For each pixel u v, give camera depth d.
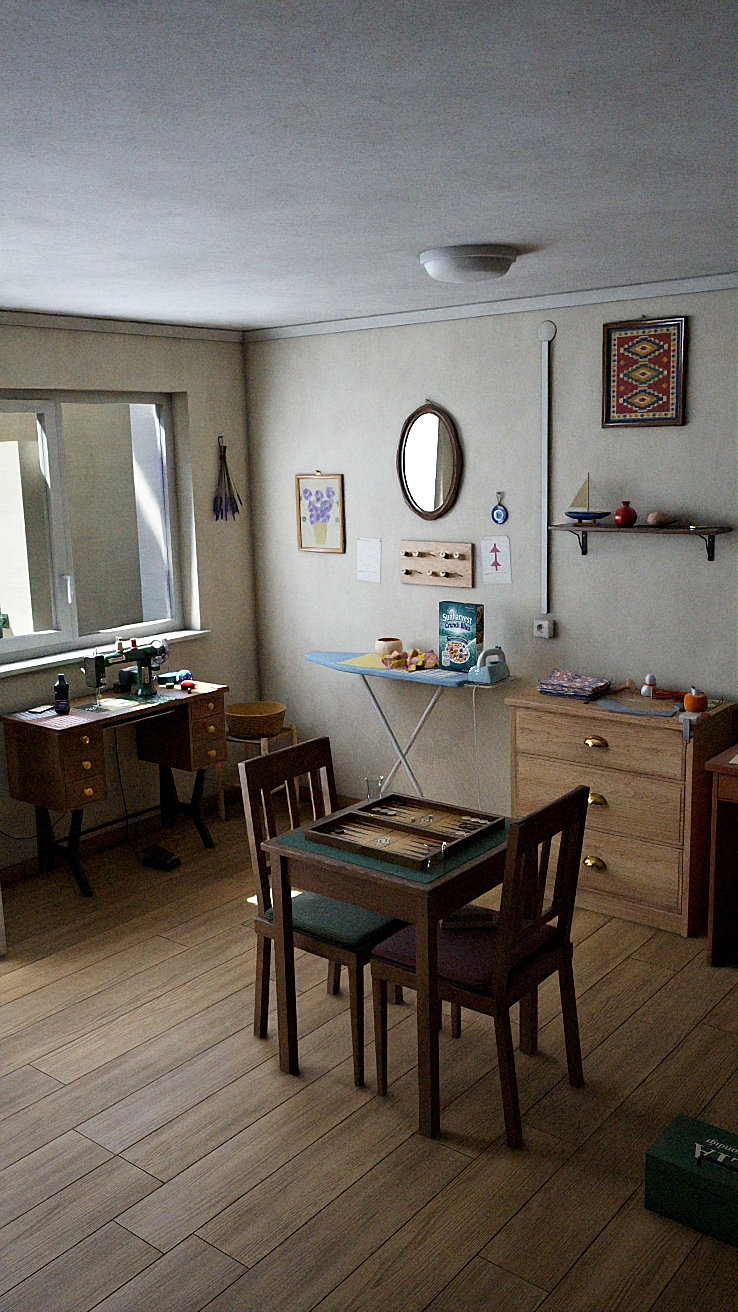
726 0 1.496
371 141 2.143
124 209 2.685
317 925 3.242
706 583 4.268
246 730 5.420
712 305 4.083
